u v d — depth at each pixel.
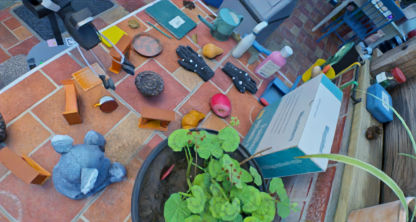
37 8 0.431
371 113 0.631
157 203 0.481
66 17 0.493
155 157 0.524
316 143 0.502
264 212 0.461
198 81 0.855
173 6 0.952
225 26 0.922
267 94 0.987
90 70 0.683
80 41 0.517
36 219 0.473
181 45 0.872
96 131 0.619
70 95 0.538
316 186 0.573
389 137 0.597
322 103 0.579
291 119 0.595
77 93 0.600
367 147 0.557
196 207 0.383
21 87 0.576
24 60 1.153
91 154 0.441
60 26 1.333
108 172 0.550
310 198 0.563
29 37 1.225
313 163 0.483
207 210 0.432
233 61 0.988
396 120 0.616
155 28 0.874
